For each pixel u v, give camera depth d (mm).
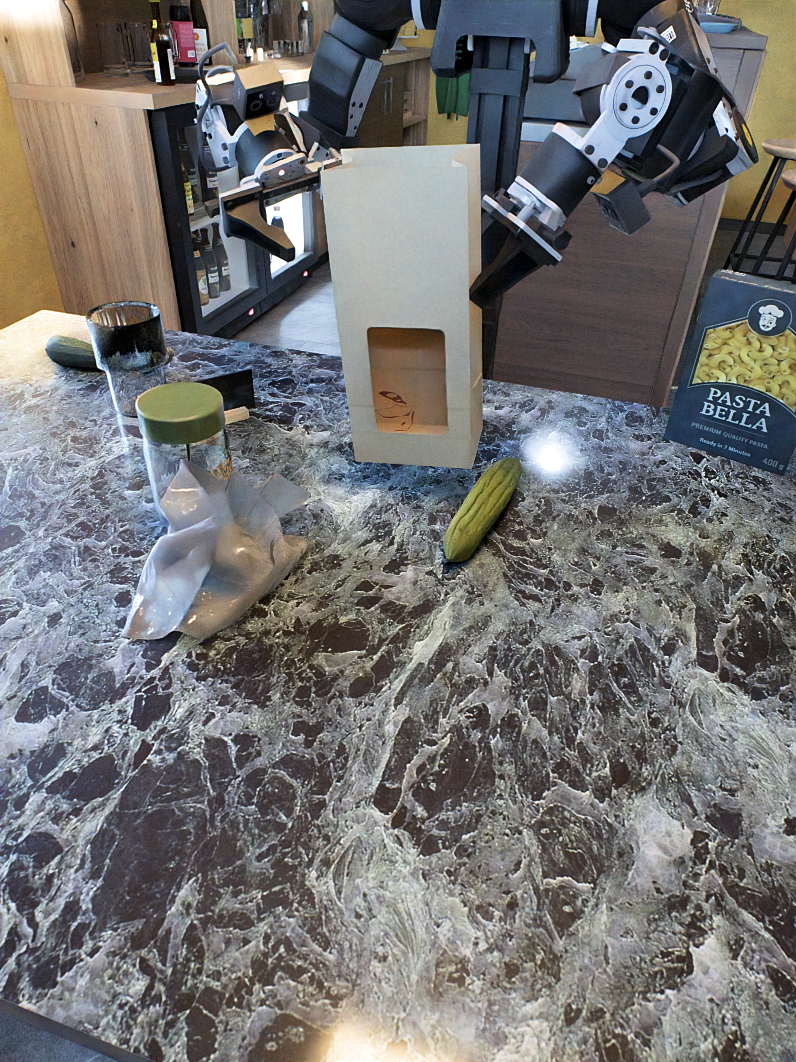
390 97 3898
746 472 782
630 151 619
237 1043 343
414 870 413
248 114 689
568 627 579
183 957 373
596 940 386
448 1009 357
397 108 4140
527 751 482
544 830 436
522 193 585
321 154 889
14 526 664
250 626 568
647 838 434
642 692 526
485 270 611
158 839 424
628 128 559
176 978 365
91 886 400
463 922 391
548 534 679
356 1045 344
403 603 596
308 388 915
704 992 367
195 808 441
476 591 611
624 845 430
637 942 385
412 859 419
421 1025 351
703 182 697
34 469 742
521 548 661
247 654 544
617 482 757
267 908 394
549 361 2184
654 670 544
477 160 581
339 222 577
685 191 738
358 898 400
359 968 371
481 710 508
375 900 399
